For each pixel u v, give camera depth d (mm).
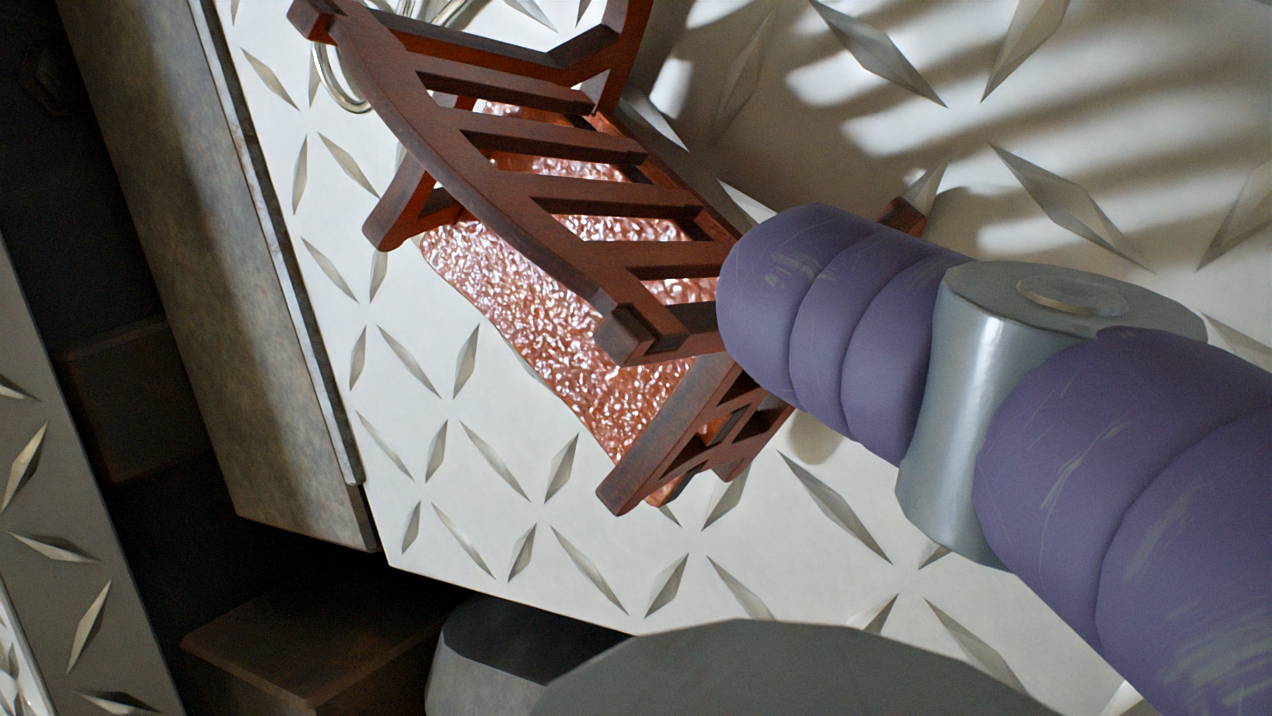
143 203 435
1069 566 69
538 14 248
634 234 200
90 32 415
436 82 170
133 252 502
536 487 314
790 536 249
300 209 354
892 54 191
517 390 304
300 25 164
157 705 451
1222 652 58
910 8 186
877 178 202
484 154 217
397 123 148
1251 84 155
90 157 489
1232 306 167
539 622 401
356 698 437
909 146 195
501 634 406
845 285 94
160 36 376
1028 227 185
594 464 291
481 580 354
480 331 307
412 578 515
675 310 152
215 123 370
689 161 232
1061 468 71
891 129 197
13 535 415
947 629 225
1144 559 63
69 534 428
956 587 221
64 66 474
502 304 223
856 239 99
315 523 424
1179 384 69
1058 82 173
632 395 207
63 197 482
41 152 476
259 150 359
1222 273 166
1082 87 171
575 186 166
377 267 331
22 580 417
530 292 218
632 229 200
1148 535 63
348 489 395
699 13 217
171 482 515
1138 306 84
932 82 188
